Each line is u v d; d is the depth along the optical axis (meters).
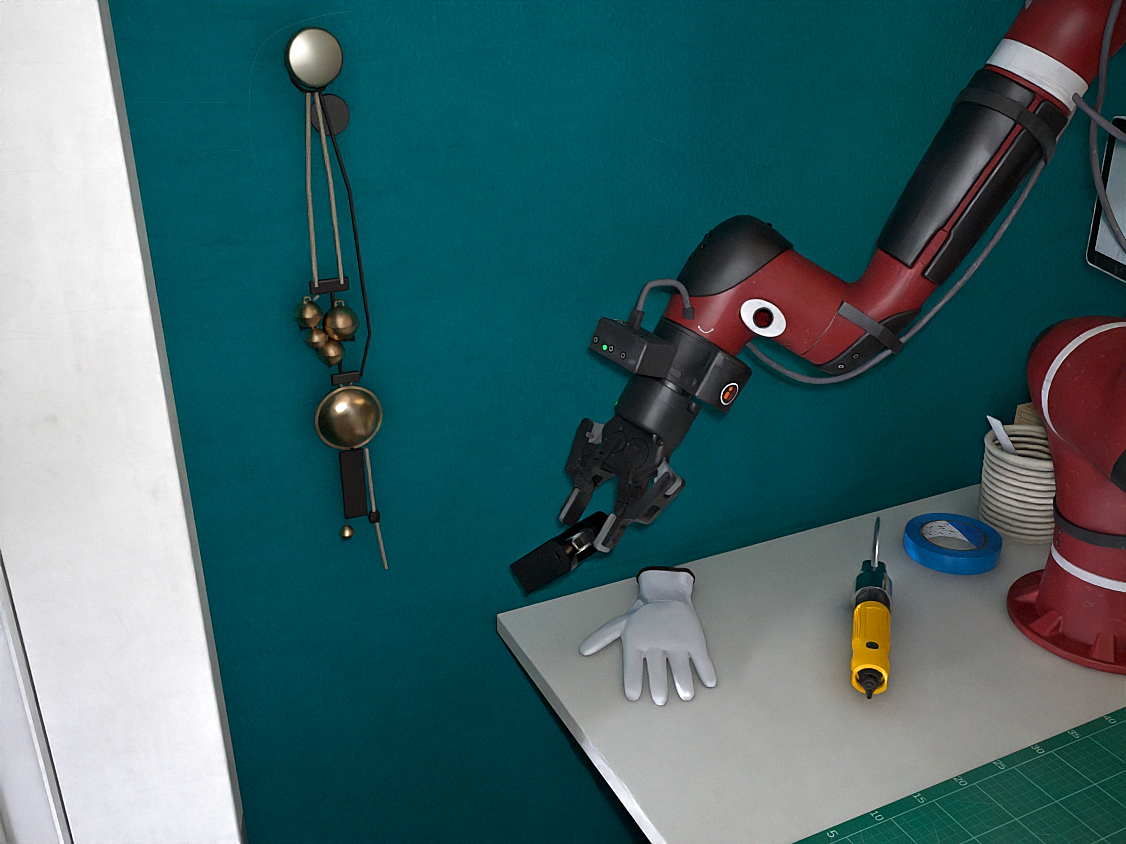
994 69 0.953
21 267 0.620
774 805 0.977
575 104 1.140
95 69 0.590
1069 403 1.015
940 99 1.352
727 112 1.224
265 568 1.174
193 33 0.957
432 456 1.215
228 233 1.031
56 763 0.749
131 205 0.622
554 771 1.472
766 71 1.227
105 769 0.760
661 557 1.419
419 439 1.200
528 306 1.201
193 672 0.747
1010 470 1.383
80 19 0.579
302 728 1.268
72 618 0.710
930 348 1.500
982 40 1.347
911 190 0.996
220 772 0.784
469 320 1.175
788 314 1.008
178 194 0.999
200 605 0.730
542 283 1.198
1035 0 0.938
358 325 1.092
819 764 1.026
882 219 1.379
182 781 0.779
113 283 0.635
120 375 0.657
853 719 1.086
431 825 1.410
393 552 1.237
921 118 1.349
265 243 1.050
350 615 1.242
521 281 1.186
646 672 1.162
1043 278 1.549
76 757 0.751
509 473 1.268
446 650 1.320
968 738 1.057
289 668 1.232
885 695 1.121
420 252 1.123
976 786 0.992
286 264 1.066
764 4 1.196
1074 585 1.182
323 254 1.079
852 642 1.162
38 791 0.764
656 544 1.407
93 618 0.714
